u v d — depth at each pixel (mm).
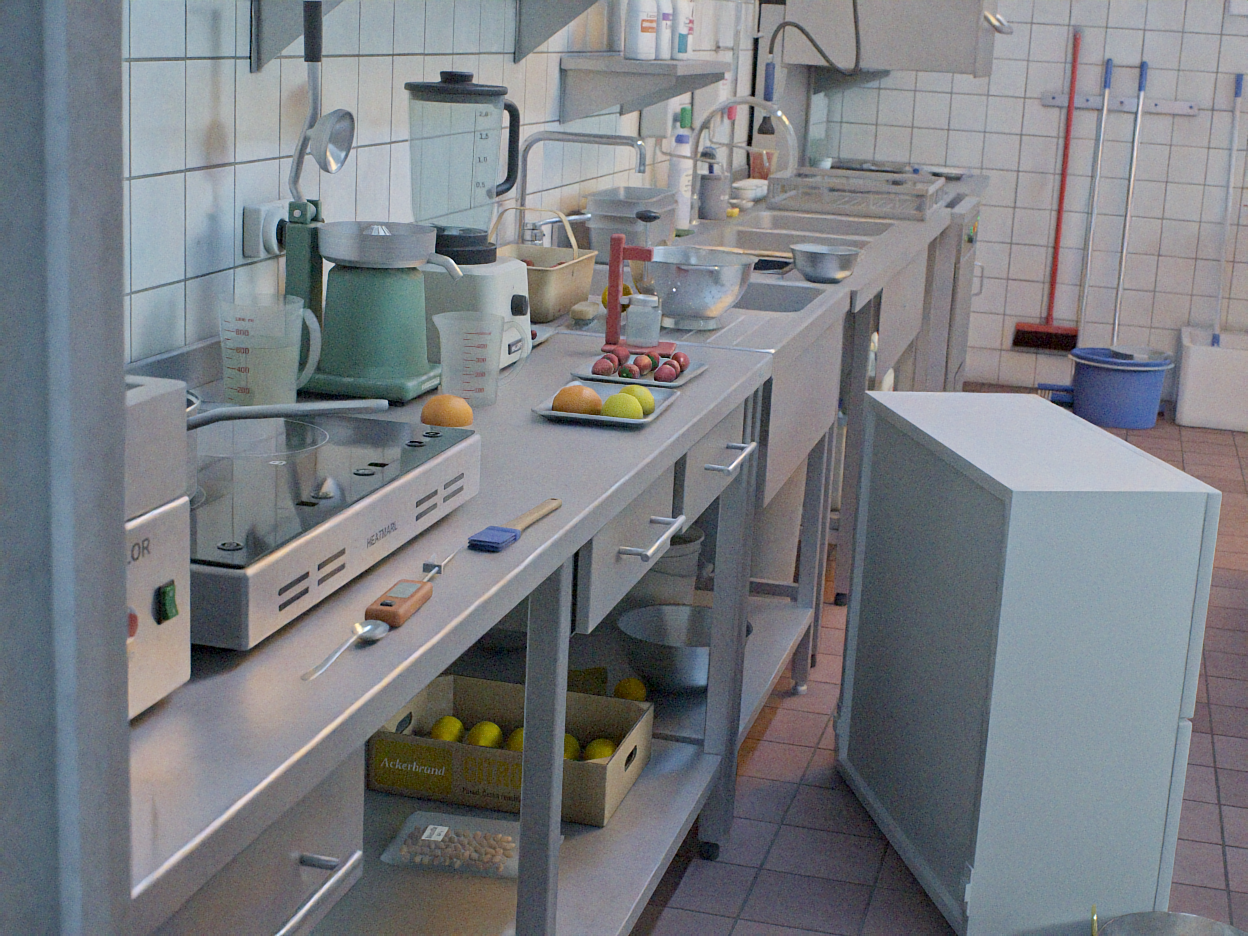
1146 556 2938
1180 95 7566
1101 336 7847
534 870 2202
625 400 2527
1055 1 7614
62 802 903
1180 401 7323
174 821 1247
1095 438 3280
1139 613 2959
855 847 3398
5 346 821
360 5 3081
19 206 819
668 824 2973
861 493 3618
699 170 5670
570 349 3083
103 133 881
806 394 3591
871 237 5174
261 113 2771
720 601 3205
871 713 3595
